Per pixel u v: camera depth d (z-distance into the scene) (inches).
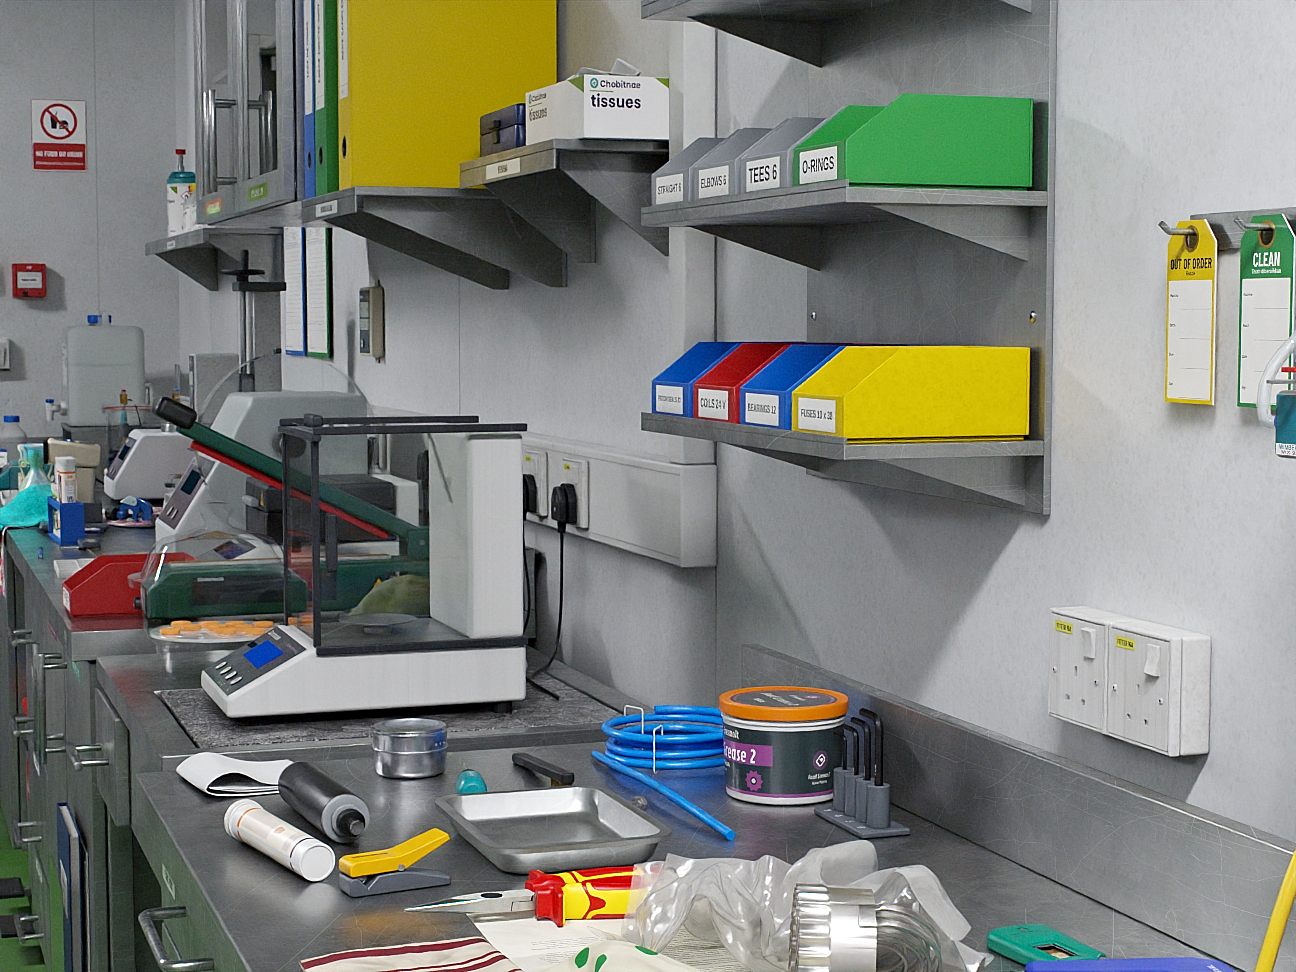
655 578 105.59
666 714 84.40
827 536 86.32
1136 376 64.86
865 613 83.17
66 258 239.57
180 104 242.26
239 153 142.11
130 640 115.97
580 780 78.19
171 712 99.12
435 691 96.67
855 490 83.73
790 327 89.25
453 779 78.36
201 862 66.41
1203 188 61.33
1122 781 61.27
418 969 54.96
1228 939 55.81
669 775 79.04
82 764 105.69
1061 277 68.80
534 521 118.50
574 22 115.33
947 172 68.26
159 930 118.22
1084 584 67.98
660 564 104.86
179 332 244.22
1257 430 59.23
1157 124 63.43
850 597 84.42
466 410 138.51
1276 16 57.92
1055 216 69.05
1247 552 59.81
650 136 97.46
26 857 207.30
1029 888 63.39
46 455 167.50
